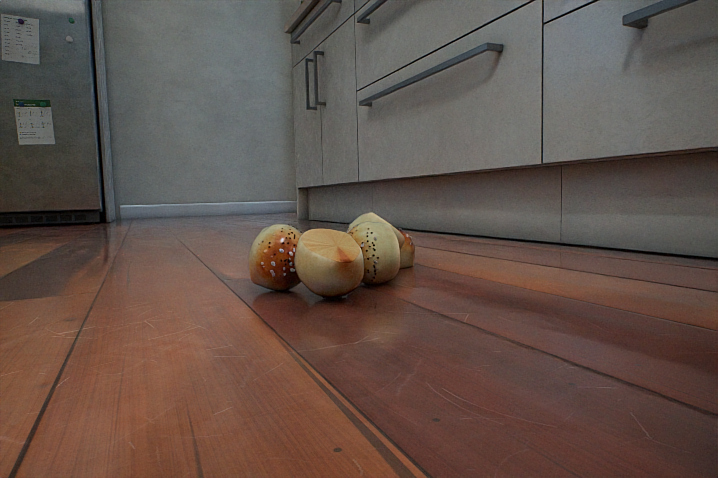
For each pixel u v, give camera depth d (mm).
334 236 471
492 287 497
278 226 497
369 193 1629
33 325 387
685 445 180
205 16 3208
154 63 3096
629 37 694
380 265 503
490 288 492
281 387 247
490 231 1075
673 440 183
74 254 942
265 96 3417
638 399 221
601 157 750
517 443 185
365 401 227
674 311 379
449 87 1099
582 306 404
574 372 256
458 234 1183
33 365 290
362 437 193
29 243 1255
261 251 479
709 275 532
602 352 287
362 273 458
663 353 282
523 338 319
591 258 694
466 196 1146
